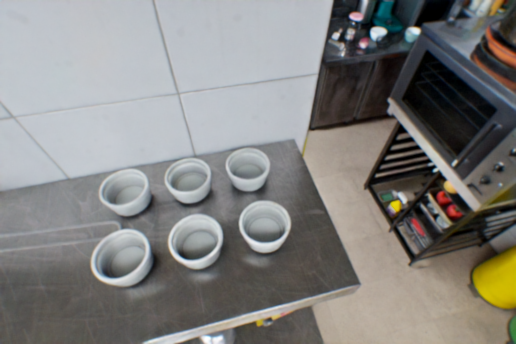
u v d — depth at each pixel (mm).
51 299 328
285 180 435
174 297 330
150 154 441
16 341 302
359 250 2161
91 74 321
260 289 336
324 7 326
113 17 282
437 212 1794
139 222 389
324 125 3018
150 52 318
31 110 337
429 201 1874
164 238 375
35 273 346
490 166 1296
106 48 303
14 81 307
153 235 377
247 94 396
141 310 321
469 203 1458
